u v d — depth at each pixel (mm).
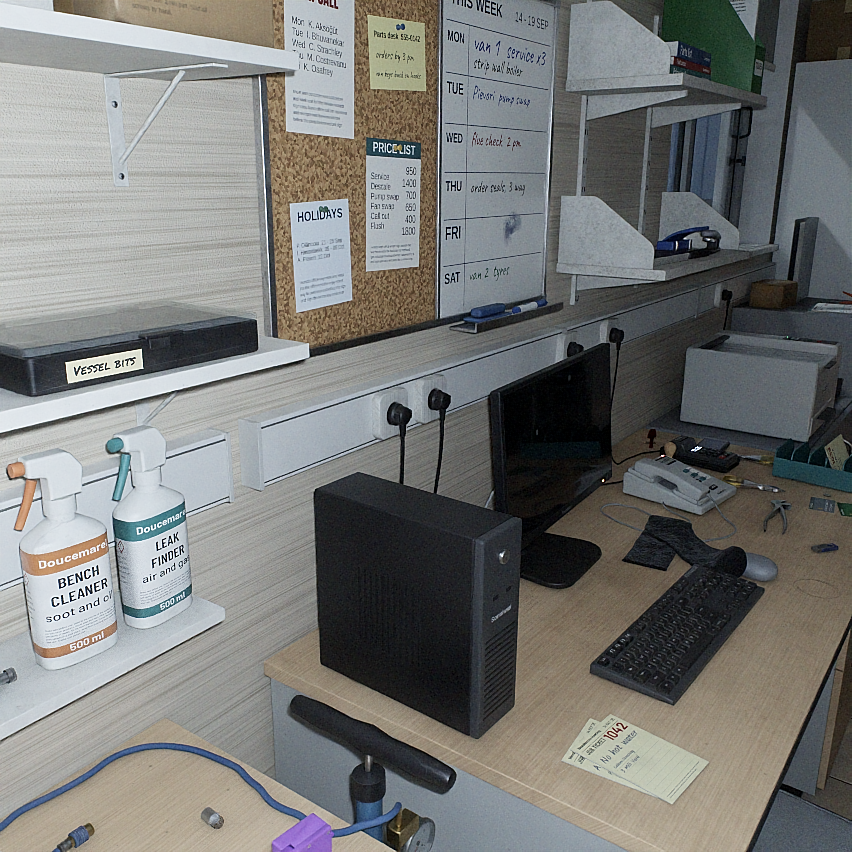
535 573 1588
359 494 1203
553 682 1273
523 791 1063
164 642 976
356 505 1177
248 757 1359
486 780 1097
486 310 1620
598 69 1762
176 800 1031
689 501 1908
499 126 1628
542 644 1375
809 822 1387
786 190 3404
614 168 2116
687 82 1689
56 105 917
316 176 1244
